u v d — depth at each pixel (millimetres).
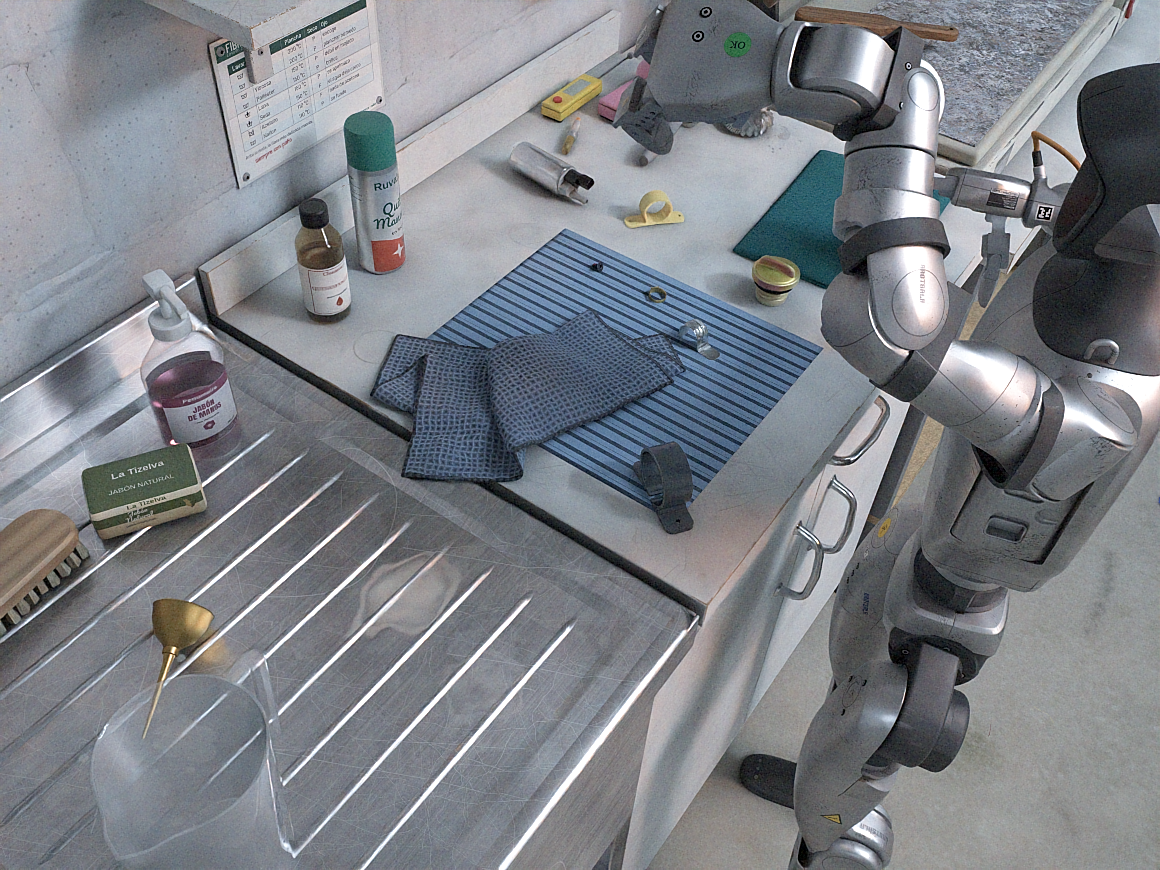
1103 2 1739
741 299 1207
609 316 1177
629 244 1268
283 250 1186
